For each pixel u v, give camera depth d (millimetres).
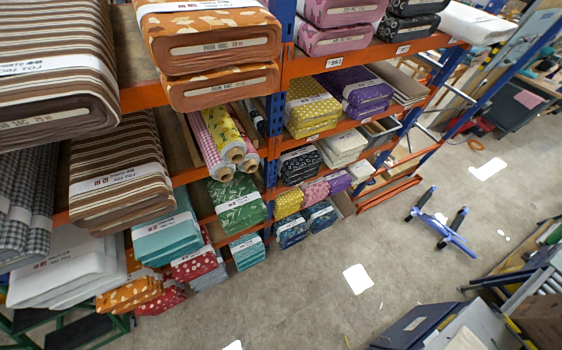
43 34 403
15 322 1215
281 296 1846
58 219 654
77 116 352
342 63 718
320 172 1326
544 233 2247
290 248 2101
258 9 400
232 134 649
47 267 692
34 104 307
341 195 2195
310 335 1699
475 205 2604
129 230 1015
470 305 1251
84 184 564
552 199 2765
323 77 1096
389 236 2265
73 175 579
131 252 995
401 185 2576
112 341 1579
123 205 566
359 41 668
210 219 1115
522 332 1168
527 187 2855
